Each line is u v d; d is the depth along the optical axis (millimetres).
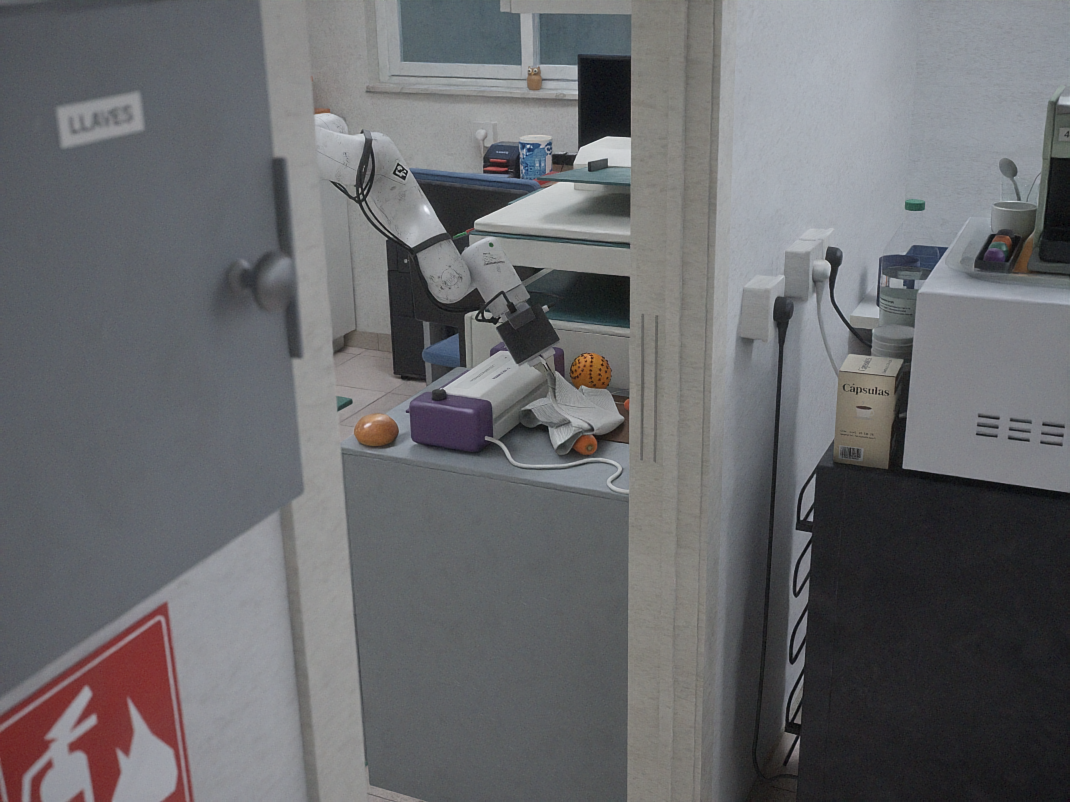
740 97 1808
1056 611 1821
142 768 821
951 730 1950
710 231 1753
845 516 1909
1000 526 1815
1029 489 1806
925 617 1908
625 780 2324
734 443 2019
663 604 1958
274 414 781
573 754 2355
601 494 2150
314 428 932
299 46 857
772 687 2506
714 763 2170
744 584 2196
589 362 2525
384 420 2348
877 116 2707
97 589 662
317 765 996
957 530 1844
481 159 4719
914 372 1806
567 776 2378
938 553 1867
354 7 4735
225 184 712
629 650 2032
